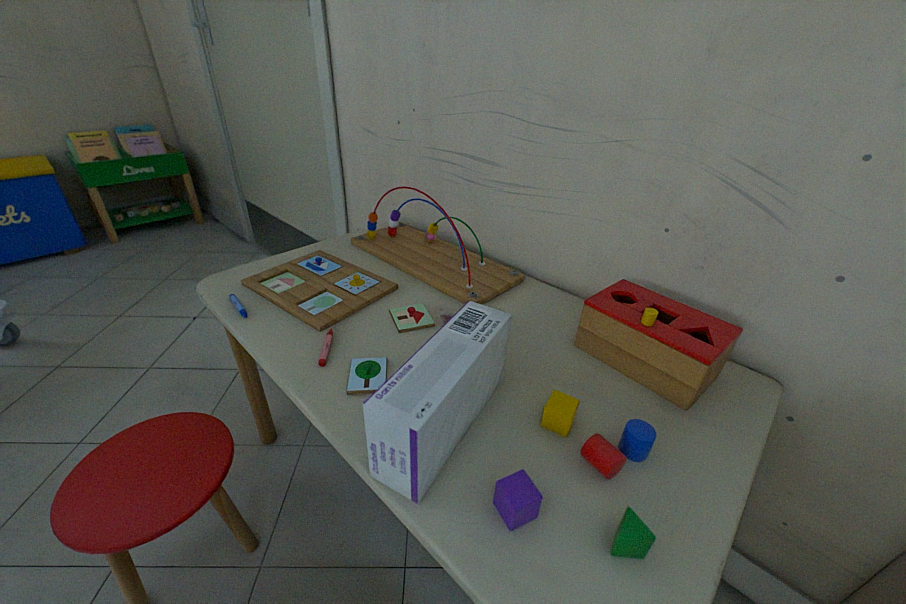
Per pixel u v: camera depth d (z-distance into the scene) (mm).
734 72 536
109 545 591
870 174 482
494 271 868
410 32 898
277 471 1009
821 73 480
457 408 454
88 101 2123
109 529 611
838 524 643
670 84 591
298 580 802
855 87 465
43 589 777
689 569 384
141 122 2313
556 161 762
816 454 630
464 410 480
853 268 522
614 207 715
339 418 530
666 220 662
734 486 461
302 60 1237
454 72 853
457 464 475
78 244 2006
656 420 543
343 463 1034
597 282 792
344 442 498
